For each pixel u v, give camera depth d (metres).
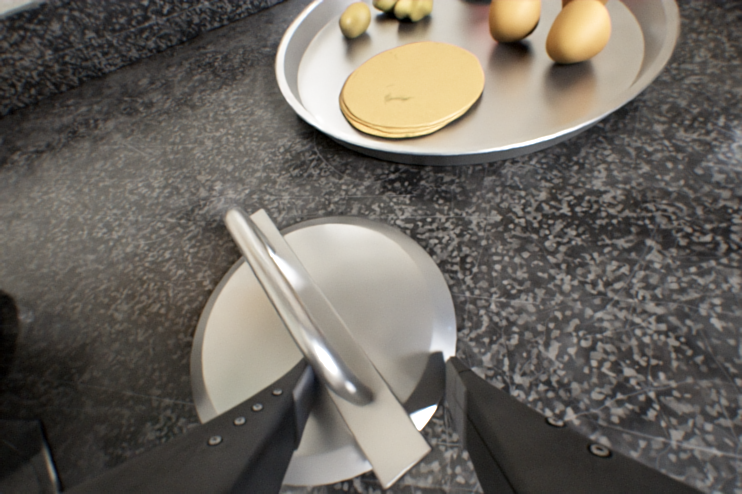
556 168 0.206
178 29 0.369
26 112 0.358
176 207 0.245
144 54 0.373
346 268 0.171
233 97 0.306
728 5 0.257
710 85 0.219
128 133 0.305
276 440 0.094
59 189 0.280
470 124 0.234
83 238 0.245
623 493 0.064
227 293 0.181
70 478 0.161
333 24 0.338
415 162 0.220
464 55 0.265
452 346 0.153
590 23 0.218
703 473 0.125
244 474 0.074
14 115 0.359
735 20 0.247
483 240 0.190
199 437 0.084
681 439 0.131
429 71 0.262
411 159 0.217
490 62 0.265
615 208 0.186
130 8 0.341
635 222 0.180
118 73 0.369
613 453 0.077
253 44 0.351
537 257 0.179
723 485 0.122
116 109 0.330
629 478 0.068
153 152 0.284
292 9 0.377
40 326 0.211
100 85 0.361
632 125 0.213
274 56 0.331
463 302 0.173
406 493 0.137
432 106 0.240
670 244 0.171
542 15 0.286
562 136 0.203
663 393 0.139
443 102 0.241
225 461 0.075
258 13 0.386
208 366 0.162
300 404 0.119
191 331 0.191
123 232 0.241
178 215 0.240
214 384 0.157
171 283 0.211
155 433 0.166
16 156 0.317
